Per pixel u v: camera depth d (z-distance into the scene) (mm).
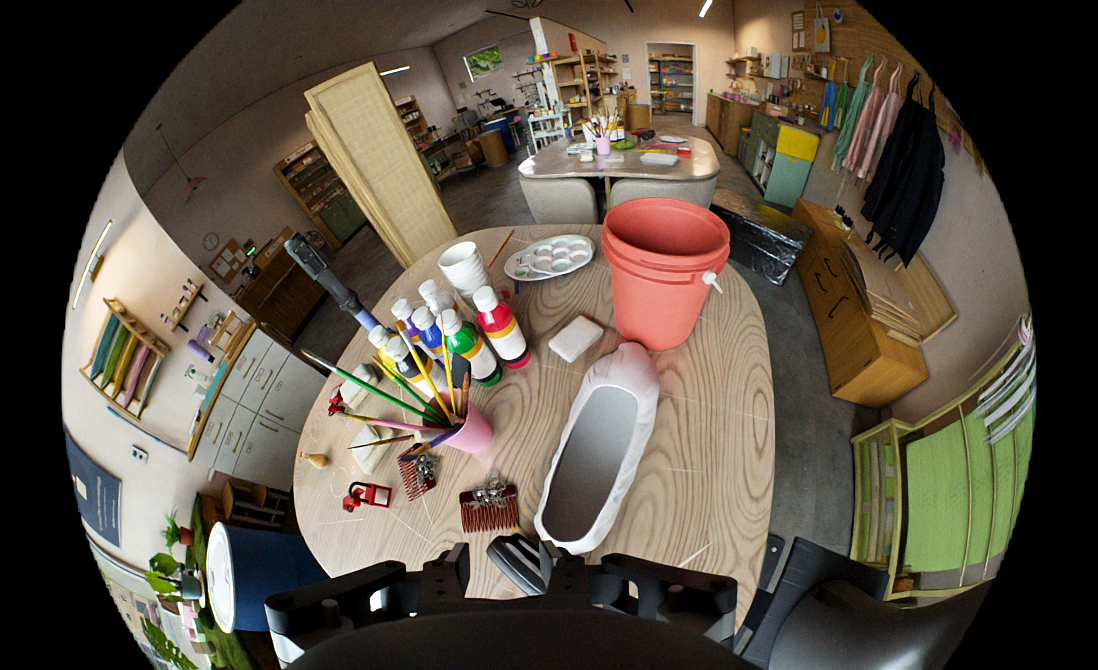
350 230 3748
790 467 836
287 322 2209
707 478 310
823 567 243
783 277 1236
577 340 446
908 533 314
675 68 4115
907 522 381
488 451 400
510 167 3481
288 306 2173
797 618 205
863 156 545
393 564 75
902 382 555
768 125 1330
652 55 3923
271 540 597
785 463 852
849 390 805
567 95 2274
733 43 1741
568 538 313
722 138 2632
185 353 662
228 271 2061
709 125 3416
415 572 83
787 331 1141
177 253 451
